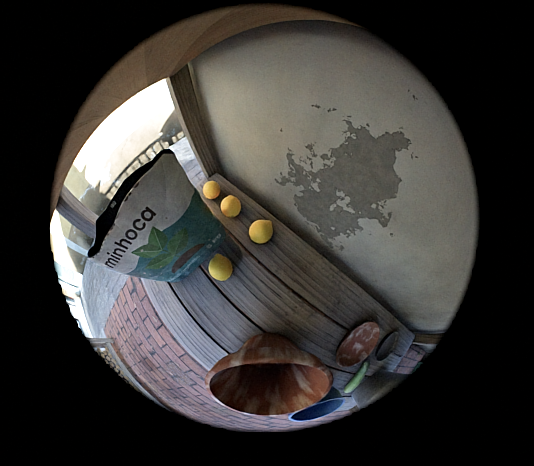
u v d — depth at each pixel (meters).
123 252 0.104
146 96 0.434
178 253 0.217
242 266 0.323
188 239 0.221
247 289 0.294
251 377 0.129
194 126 0.284
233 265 0.324
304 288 0.291
